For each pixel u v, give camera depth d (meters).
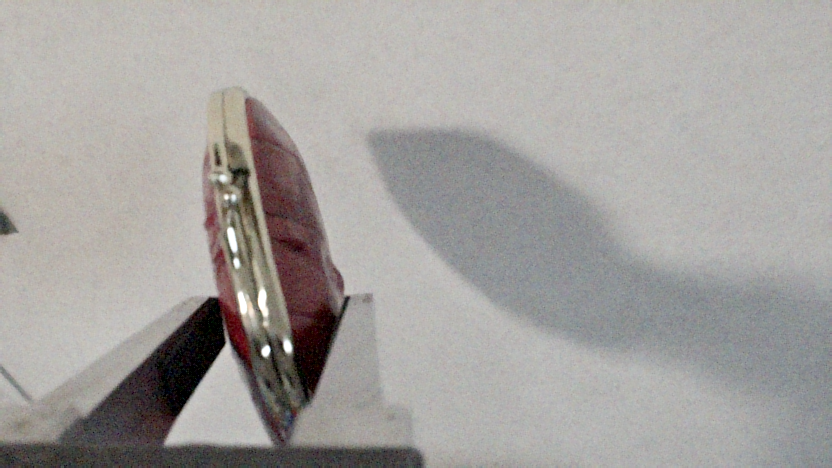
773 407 0.374
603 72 0.225
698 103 0.231
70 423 0.083
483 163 0.258
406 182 0.267
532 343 0.342
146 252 0.310
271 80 0.236
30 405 0.085
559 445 0.422
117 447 0.065
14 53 0.234
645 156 0.250
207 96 0.243
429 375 0.371
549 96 0.233
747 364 0.345
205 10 0.218
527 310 0.323
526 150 0.252
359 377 0.098
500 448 0.430
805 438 0.398
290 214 0.133
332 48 0.225
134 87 0.242
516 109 0.238
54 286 0.334
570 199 0.268
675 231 0.277
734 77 0.223
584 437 0.412
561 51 0.220
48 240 0.308
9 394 0.424
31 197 0.288
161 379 0.114
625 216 0.273
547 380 0.367
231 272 0.115
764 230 0.273
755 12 0.205
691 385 0.362
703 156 0.248
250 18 0.219
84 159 0.269
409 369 0.368
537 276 0.304
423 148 0.254
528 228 0.282
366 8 0.214
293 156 0.153
